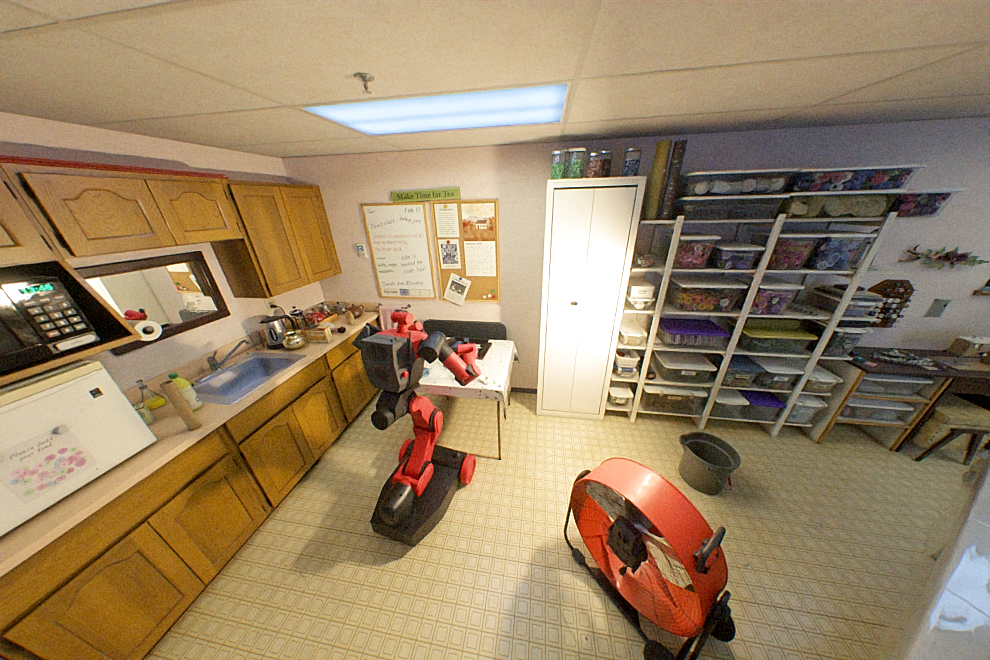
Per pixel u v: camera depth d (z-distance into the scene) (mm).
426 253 2508
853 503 1847
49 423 1002
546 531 1735
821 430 2265
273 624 1376
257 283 1966
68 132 1313
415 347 1434
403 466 1820
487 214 2282
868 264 1745
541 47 784
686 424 2528
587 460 2203
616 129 1713
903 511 1793
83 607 1046
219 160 1924
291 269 2173
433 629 1346
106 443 1138
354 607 1427
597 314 2164
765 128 1787
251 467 1641
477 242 2389
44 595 968
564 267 2052
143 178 1360
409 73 917
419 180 2272
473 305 2669
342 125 1518
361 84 990
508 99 1180
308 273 2323
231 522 1551
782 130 1795
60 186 1116
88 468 1095
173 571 1300
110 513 1098
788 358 2364
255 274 1937
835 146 1788
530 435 2453
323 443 2201
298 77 925
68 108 1142
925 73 1022
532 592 1465
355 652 1283
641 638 1302
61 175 1117
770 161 1870
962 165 1732
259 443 1681
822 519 1760
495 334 2672
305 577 1549
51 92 988
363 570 1572
